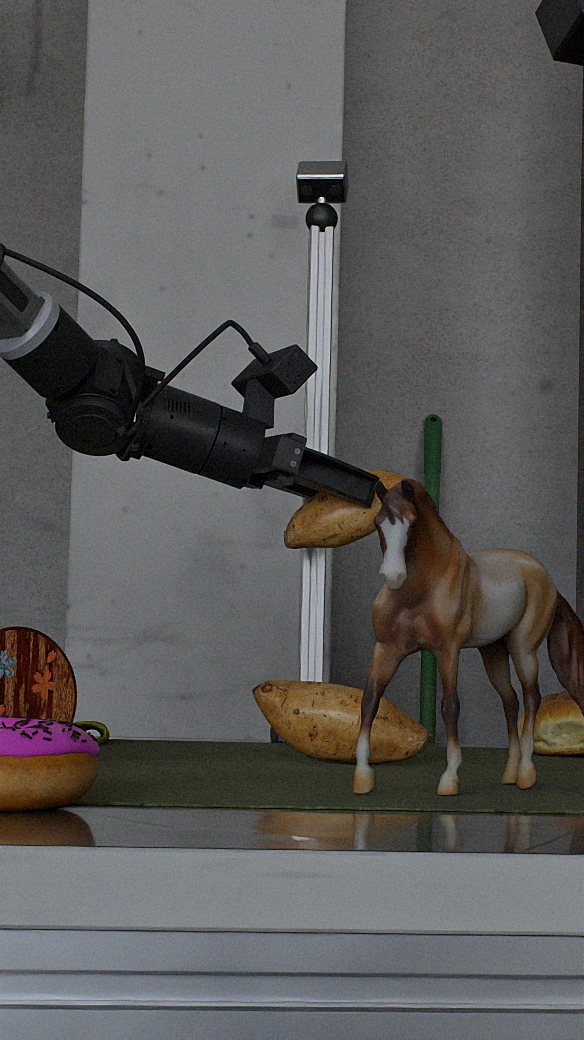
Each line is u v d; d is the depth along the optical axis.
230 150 2.545
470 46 2.916
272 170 2.547
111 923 0.635
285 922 0.641
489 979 0.666
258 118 2.552
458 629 0.915
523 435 2.872
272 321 2.530
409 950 0.654
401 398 2.861
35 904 0.633
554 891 0.650
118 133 2.534
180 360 2.516
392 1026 0.651
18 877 0.633
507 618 0.947
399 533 0.869
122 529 2.491
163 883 0.638
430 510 0.905
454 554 0.922
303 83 2.561
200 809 0.807
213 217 2.535
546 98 2.919
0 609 3.112
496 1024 0.655
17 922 0.632
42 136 3.183
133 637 2.480
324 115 2.560
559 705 1.361
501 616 0.944
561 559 2.861
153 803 0.818
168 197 2.533
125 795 0.860
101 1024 0.642
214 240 2.533
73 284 1.294
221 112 2.548
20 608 3.115
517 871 0.650
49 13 3.202
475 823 0.771
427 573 0.907
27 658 1.032
